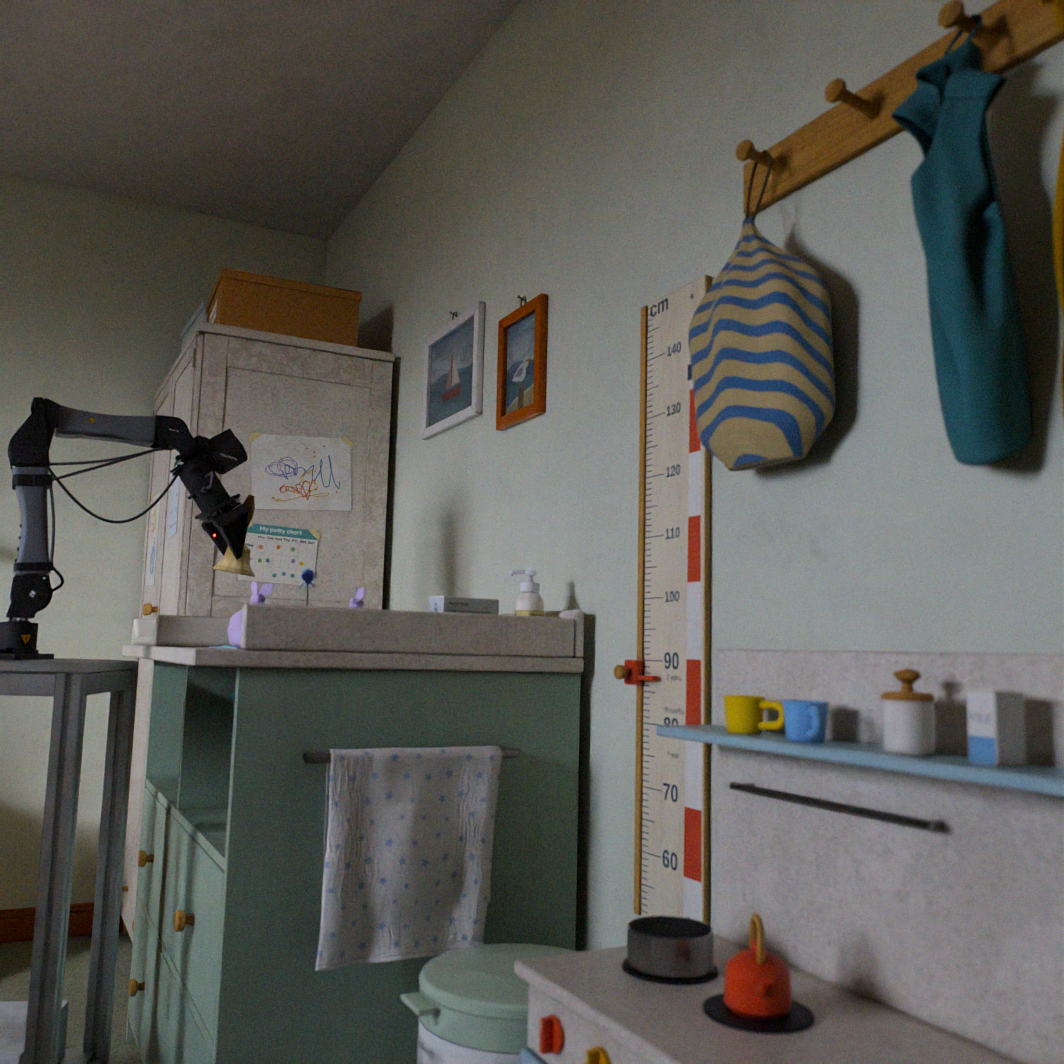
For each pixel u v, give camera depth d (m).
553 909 1.695
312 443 2.693
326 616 1.554
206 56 2.546
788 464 1.365
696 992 1.127
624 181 1.816
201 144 2.996
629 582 1.694
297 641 1.529
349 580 2.704
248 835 1.479
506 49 2.346
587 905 1.730
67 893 1.576
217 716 1.947
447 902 1.580
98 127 2.913
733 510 1.463
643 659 1.617
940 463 1.139
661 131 1.719
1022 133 1.078
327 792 1.515
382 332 3.012
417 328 2.739
